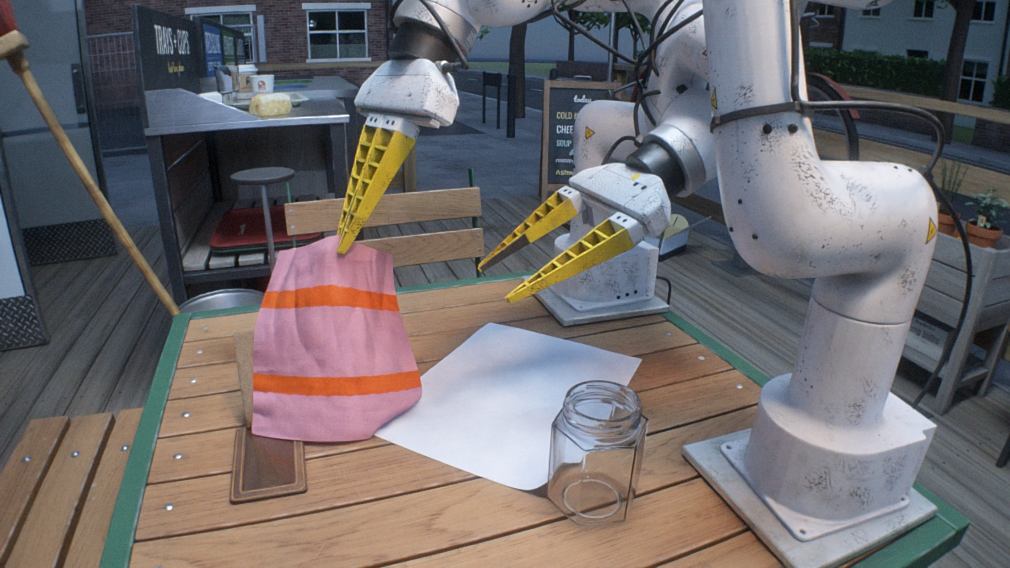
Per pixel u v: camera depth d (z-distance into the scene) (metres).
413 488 0.488
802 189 0.324
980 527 1.297
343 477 0.497
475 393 0.630
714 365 0.694
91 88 2.831
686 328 0.787
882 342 0.385
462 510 0.465
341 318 0.532
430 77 0.470
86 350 2.121
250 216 1.868
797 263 0.344
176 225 1.499
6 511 0.744
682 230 3.115
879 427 0.420
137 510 0.436
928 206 0.356
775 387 0.486
